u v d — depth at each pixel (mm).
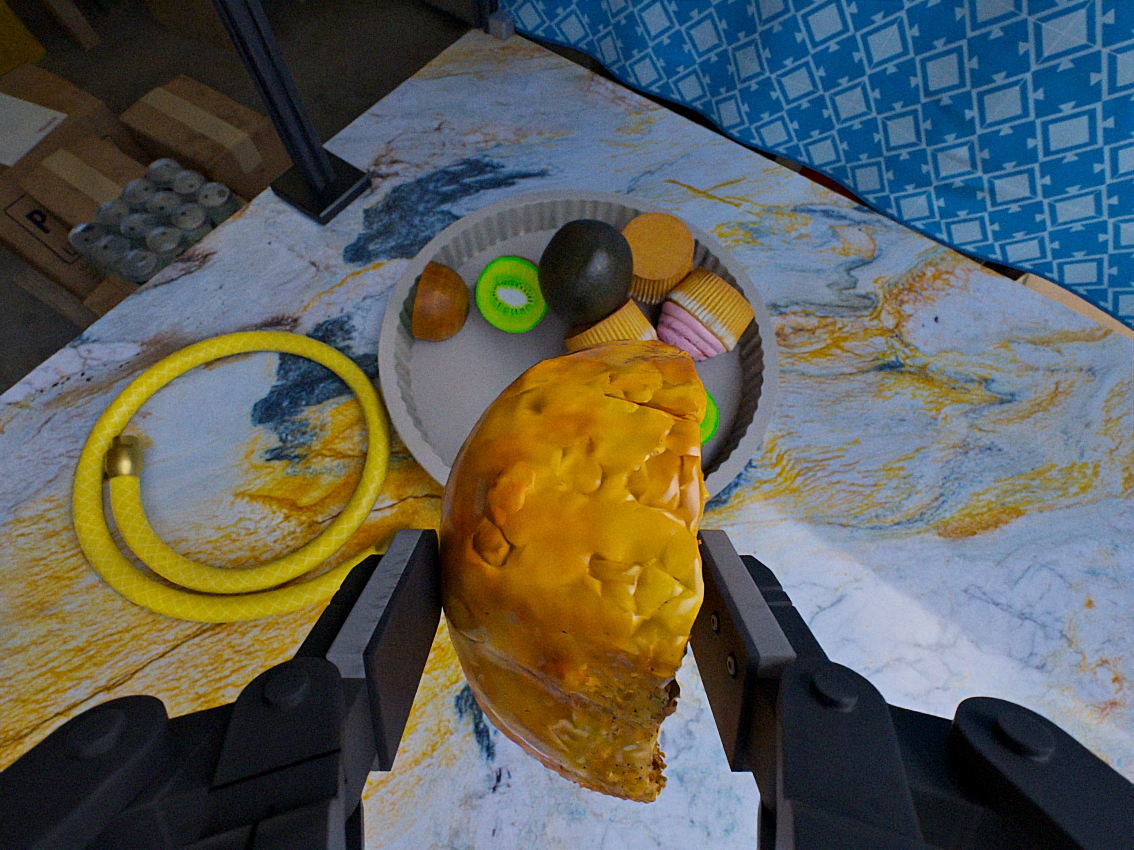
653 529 83
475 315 409
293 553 324
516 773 295
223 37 1723
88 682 303
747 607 81
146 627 316
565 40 538
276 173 1139
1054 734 59
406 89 508
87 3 1835
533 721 97
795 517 359
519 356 397
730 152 493
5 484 345
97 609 318
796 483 368
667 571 80
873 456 379
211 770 60
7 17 1596
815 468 373
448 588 101
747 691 74
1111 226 394
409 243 436
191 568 317
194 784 58
